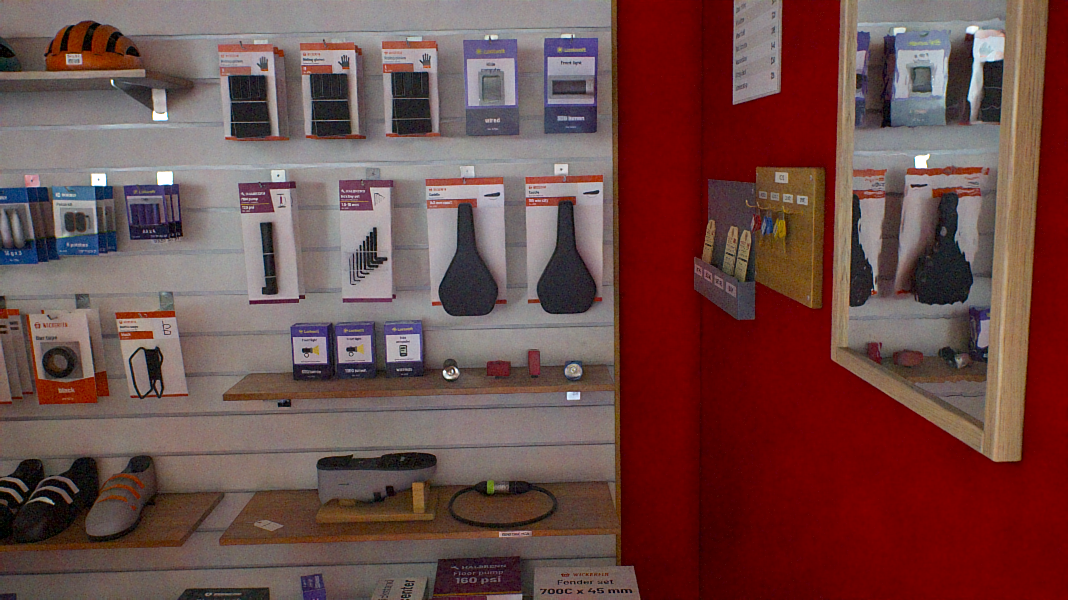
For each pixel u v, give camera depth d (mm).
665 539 2286
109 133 2093
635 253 2177
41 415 2187
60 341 2037
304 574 2261
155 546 1939
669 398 2232
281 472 2221
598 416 2216
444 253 2044
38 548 1934
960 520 908
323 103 1957
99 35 1846
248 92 1954
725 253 1865
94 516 1953
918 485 1004
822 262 1301
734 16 1771
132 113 2087
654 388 2227
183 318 2160
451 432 2214
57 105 2081
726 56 1865
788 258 1414
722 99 1910
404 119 1968
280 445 2210
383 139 2108
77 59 1815
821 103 1292
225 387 2186
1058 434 738
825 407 1306
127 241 2130
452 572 2147
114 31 1895
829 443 1293
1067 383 725
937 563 962
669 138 2139
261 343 2172
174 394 2097
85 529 2006
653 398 2231
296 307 2161
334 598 2271
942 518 948
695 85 2122
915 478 1011
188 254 2138
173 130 2095
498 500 2126
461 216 1970
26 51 2062
